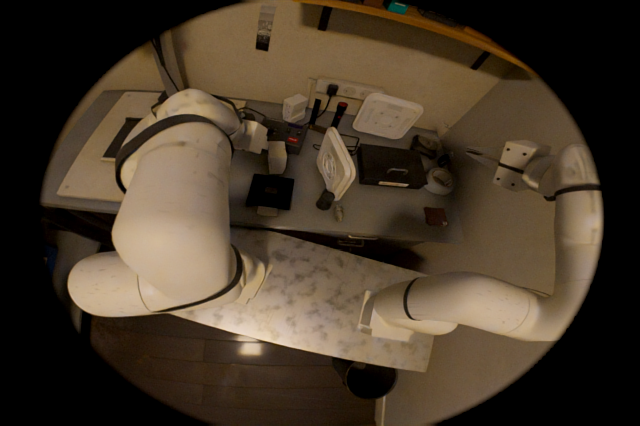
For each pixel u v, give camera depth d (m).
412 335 0.663
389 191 0.806
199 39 0.620
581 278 0.204
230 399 1.045
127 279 0.186
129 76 0.735
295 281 0.671
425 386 0.847
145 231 0.132
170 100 0.255
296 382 1.144
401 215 0.773
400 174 0.783
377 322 0.592
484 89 0.763
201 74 0.760
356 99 0.867
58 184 0.592
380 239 0.932
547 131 0.550
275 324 0.611
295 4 0.517
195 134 0.206
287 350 1.209
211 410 0.996
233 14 0.540
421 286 0.329
